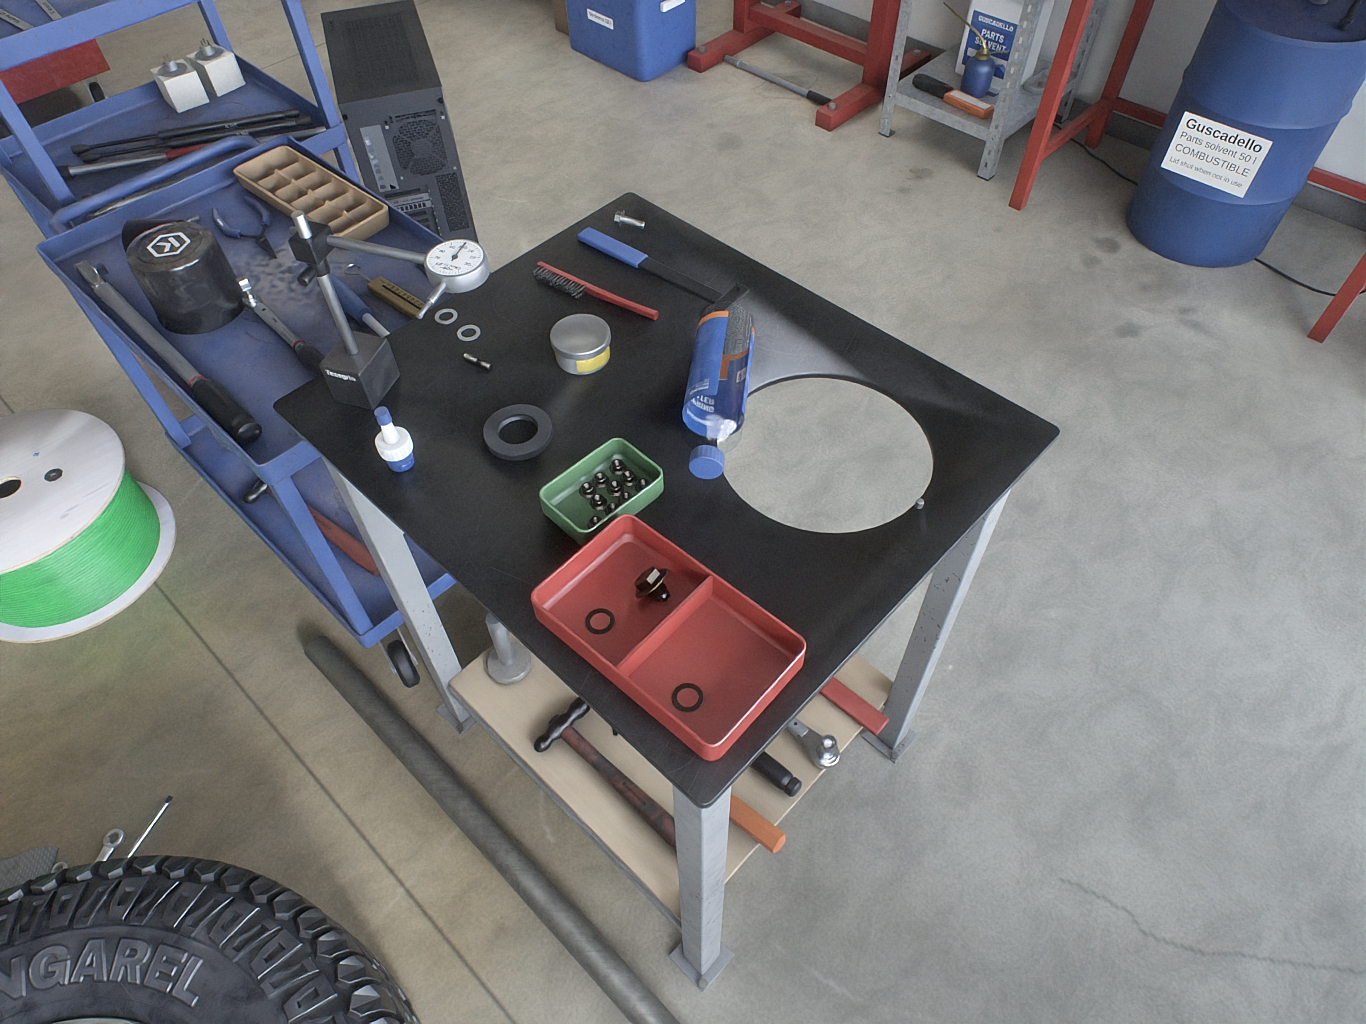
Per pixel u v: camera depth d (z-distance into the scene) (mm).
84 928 1142
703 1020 1320
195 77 1892
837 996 1335
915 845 1465
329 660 1640
